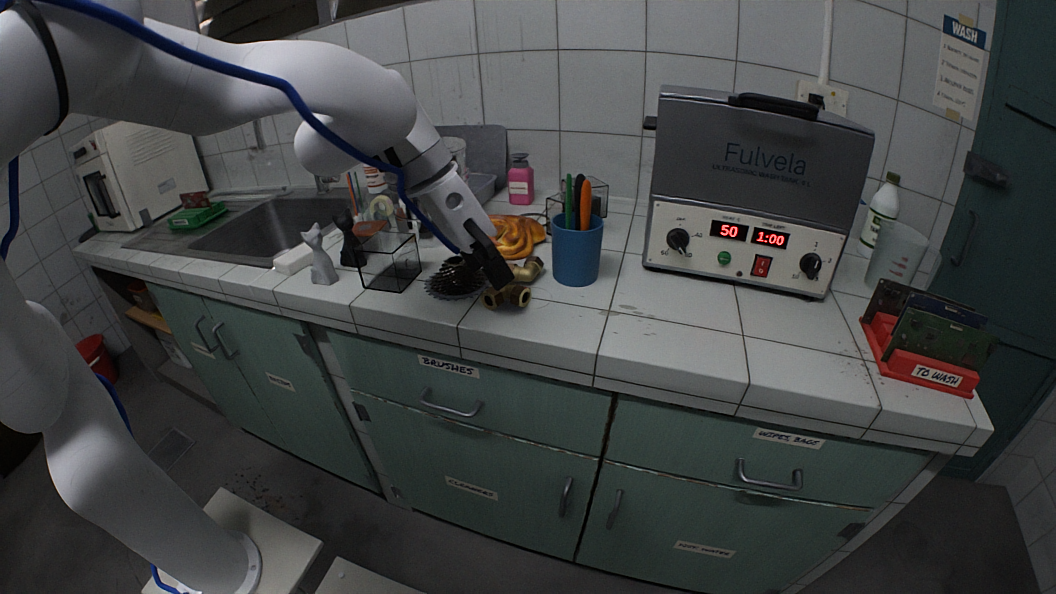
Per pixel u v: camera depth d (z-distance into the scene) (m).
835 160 0.421
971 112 0.413
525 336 0.552
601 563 0.903
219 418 1.586
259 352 0.930
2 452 1.204
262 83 0.237
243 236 1.189
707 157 0.509
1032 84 0.274
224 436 1.502
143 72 0.195
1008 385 0.639
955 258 0.612
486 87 0.924
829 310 0.537
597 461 0.658
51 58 0.109
